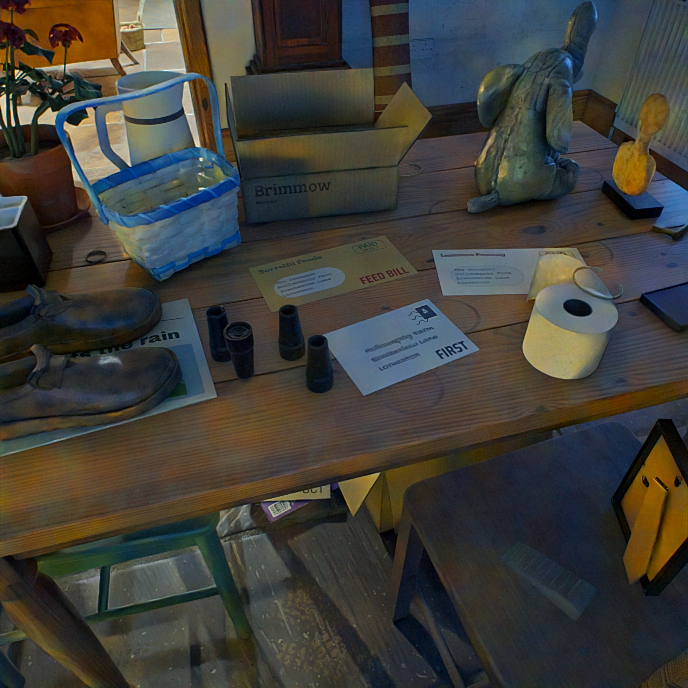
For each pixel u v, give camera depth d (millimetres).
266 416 601
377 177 879
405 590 1062
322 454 565
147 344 672
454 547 802
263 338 693
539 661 692
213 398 620
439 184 992
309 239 860
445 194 965
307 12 2198
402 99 936
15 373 572
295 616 1173
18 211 724
